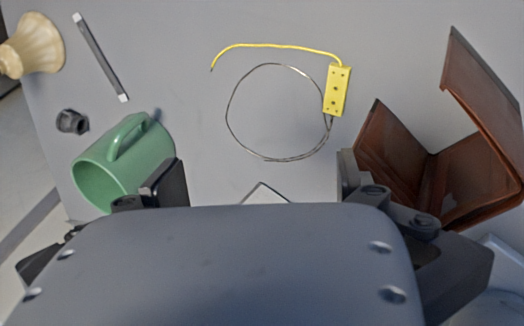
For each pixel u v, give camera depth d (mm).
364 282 83
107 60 394
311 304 76
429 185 307
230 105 381
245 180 448
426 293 104
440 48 267
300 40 306
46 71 424
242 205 124
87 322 74
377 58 293
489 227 362
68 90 451
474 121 197
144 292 81
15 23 398
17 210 1068
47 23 376
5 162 1181
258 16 303
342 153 174
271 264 88
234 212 117
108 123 467
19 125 1303
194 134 427
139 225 114
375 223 108
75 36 384
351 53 298
